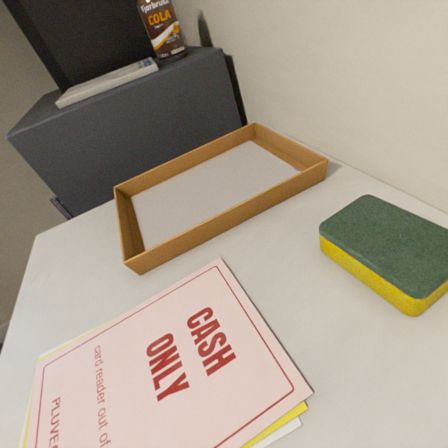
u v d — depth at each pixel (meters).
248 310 0.227
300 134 0.440
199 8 0.573
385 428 0.152
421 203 0.264
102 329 0.255
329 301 0.216
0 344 1.304
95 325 0.265
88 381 0.220
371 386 0.168
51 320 0.286
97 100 0.474
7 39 0.785
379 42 0.245
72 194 0.540
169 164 0.433
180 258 0.302
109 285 0.301
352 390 0.169
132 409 0.194
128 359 0.224
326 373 0.180
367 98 0.286
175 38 0.511
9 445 0.202
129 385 0.208
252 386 0.184
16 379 0.244
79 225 0.420
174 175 0.444
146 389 0.202
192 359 0.209
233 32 0.486
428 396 0.157
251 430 0.166
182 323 0.236
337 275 0.232
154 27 0.495
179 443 0.171
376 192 0.293
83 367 0.230
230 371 0.195
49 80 0.871
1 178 0.960
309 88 0.365
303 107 0.398
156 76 0.490
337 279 0.229
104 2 0.583
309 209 0.302
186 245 0.299
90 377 0.222
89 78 0.638
